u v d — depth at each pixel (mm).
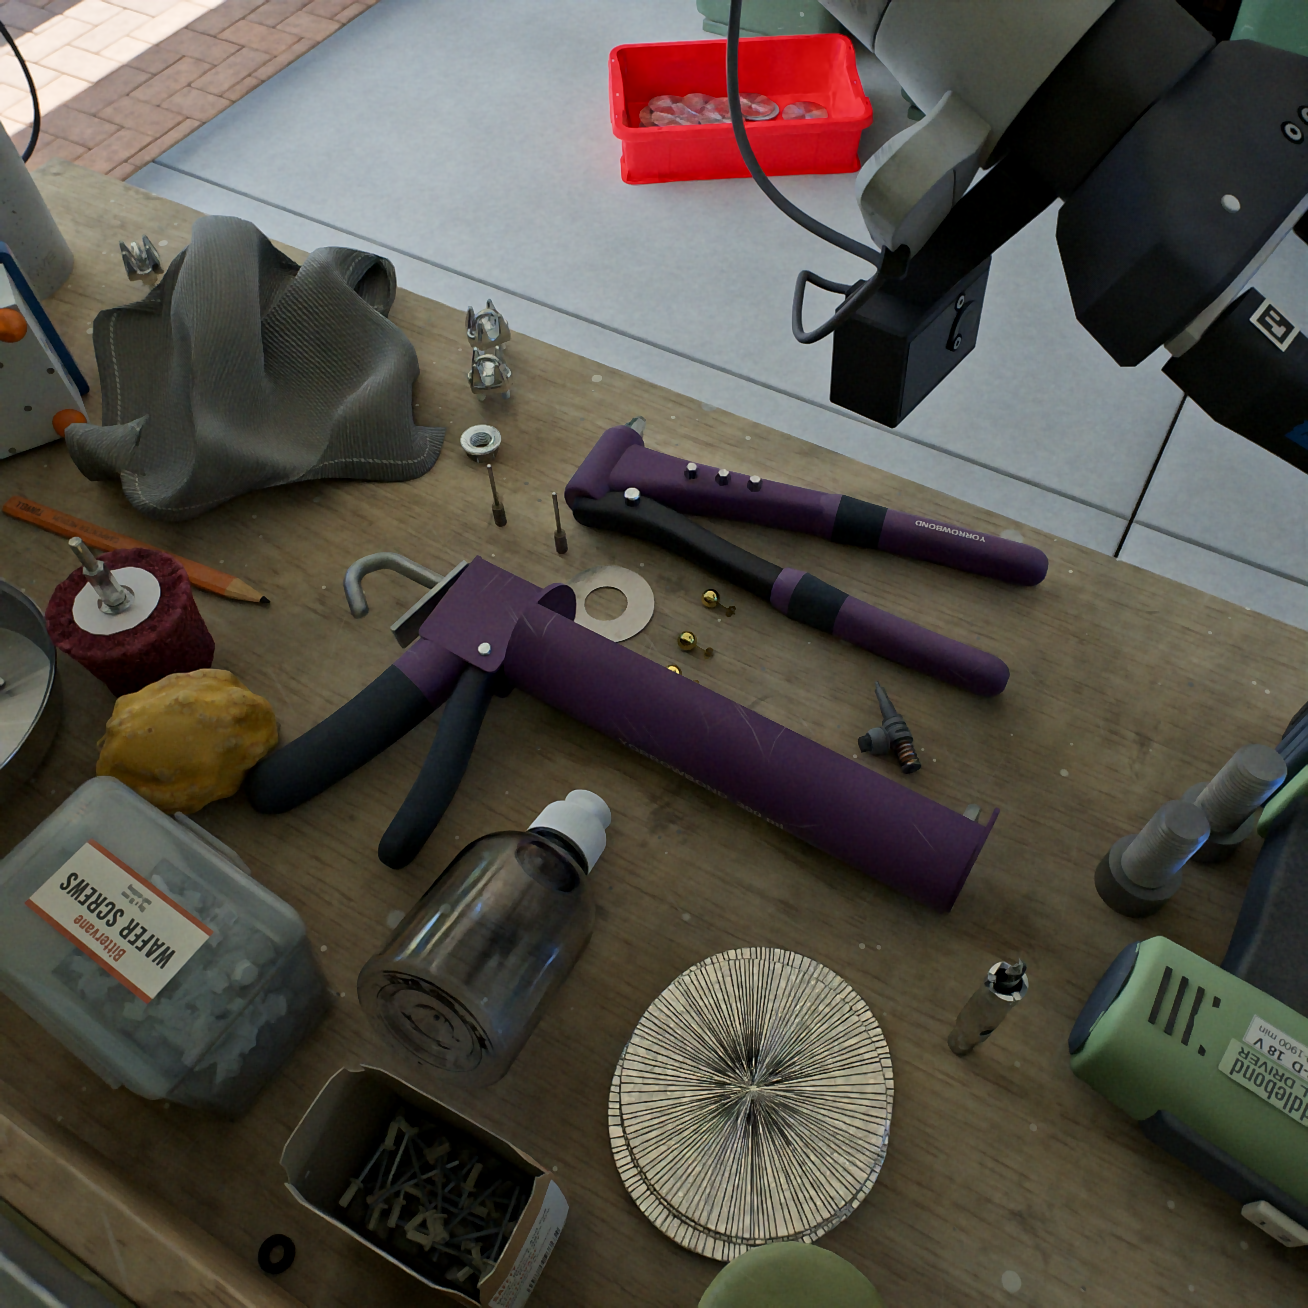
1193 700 527
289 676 546
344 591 575
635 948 464
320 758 487
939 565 577
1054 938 463
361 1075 365
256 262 661
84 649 496
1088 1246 398
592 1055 440
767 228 2191
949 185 333
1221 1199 406
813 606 538
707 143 2227
